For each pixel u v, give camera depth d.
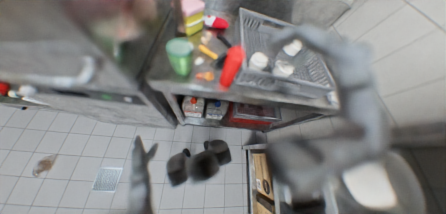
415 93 0.400
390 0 0.479
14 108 0.926
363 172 0.356
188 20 0.486
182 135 1.172
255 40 0.655
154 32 0.438
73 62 0.260
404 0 0.436
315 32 0.209
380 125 0.182
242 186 1.099
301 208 0.580
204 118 1.135
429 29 0.373
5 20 0.162
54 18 0.164
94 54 0.236
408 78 0.420
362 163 0.175
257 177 0.945
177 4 0.378
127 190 0.899
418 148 0.380
